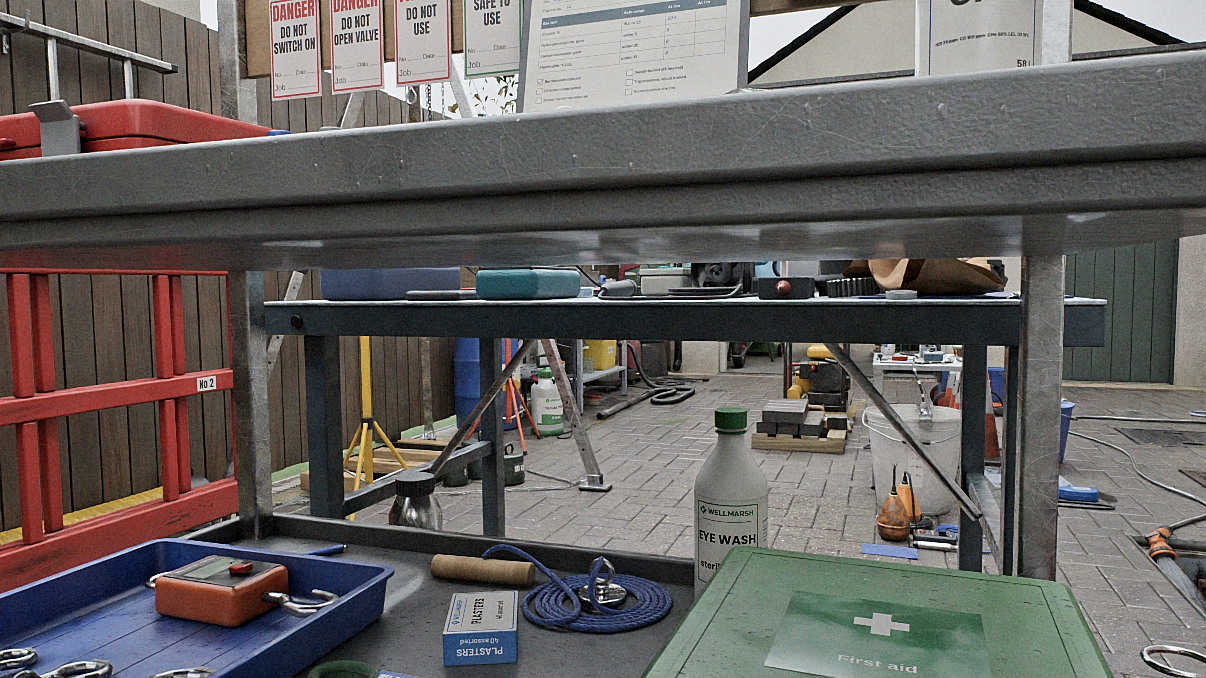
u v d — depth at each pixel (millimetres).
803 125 263
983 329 779
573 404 3166
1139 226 311
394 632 708
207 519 2422
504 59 821
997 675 440
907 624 505
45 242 399
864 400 5497
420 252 483
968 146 247
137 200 366
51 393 1986
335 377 1111
